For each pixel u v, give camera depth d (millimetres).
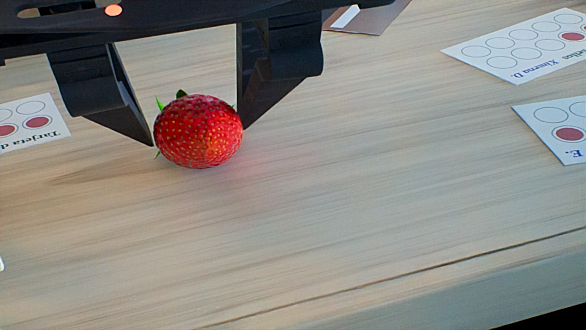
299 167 346
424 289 275
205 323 270
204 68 438
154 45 470
